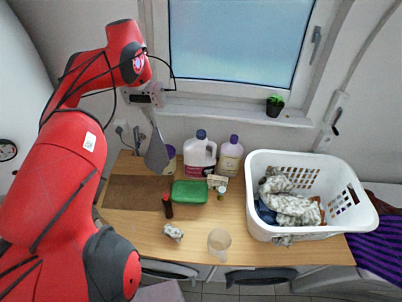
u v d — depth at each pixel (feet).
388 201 3.233
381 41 2.033
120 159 3.716
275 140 3.417
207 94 3.166
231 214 2.982
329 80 2.494
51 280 0.602
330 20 2.111
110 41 1.203
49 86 2.231
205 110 2.987
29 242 0.542
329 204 3.071
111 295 0.612
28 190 0.557
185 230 2.769
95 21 2.211
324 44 2.336
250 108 3.084
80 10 2.109
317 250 2.489
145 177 3.434
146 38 2.580
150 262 3.030
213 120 3.250
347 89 2.537
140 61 1.343
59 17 2.174
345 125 2.996
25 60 1.751
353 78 2.402
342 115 2.868
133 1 2.036
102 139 0.878
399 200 3.258
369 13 1.862
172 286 2.246
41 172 0.597
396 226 2.726
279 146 3.506
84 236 0.685
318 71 2.567
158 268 3.004
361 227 1.907
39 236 0.529
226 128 3.340
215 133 3.439
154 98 1.845
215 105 3.099
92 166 0.770
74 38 2.376
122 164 3.628
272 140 3.424
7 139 1.736
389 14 1.819
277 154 2.810
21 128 1.822
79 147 0.728
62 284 0.599
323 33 2.236
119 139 3.760
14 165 1.898
